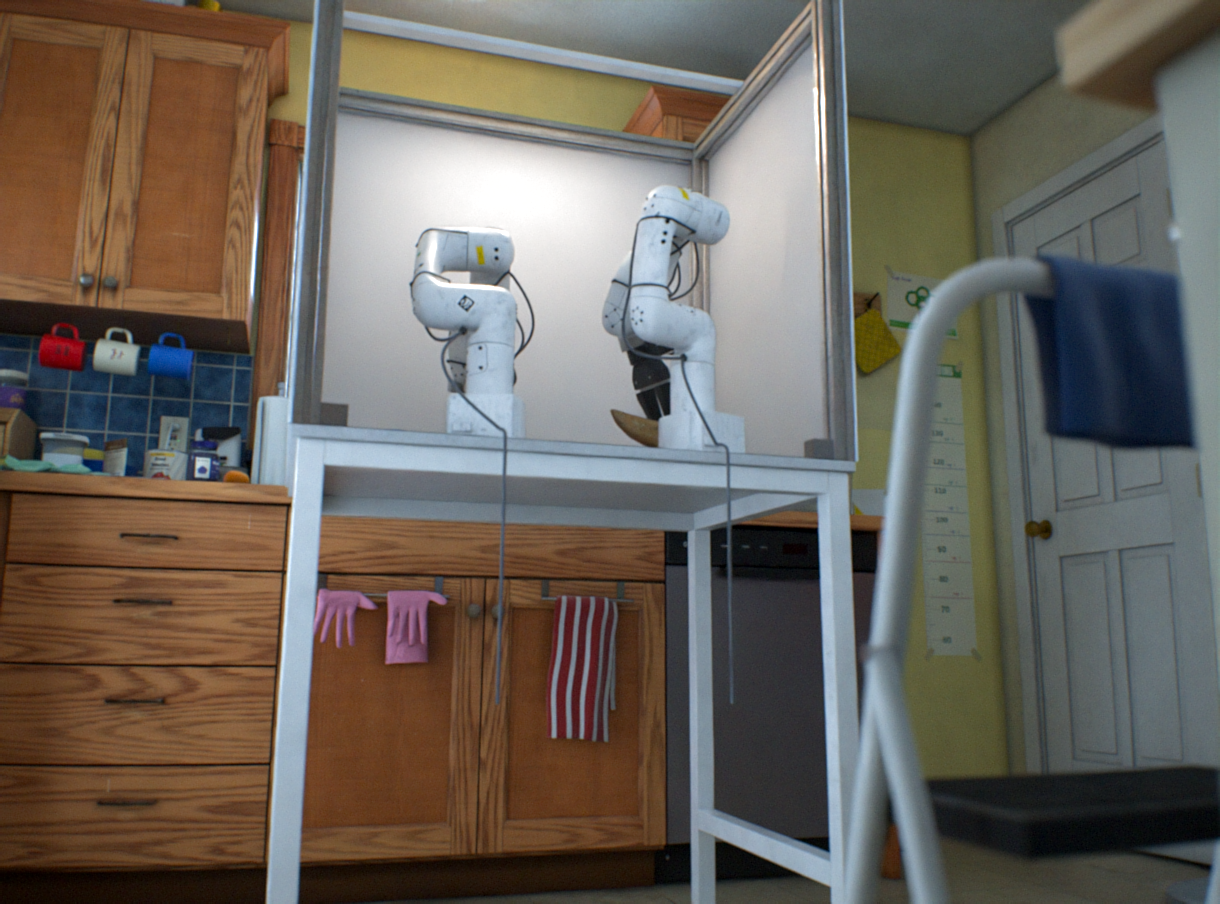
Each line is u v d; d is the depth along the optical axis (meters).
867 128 3.731
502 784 2.365
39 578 2.167
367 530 2.379
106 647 2.181
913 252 3.693
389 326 2.305
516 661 2.433
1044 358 0.797
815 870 1.760
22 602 2.149
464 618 2.407
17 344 2.781
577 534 2.522
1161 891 2.407
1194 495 2.789
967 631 3.478
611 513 2.324
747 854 2.615
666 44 3.286
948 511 3.542
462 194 2.411
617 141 2.509
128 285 2.598
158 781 2.163
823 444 1.800
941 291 0.762
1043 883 2.535
